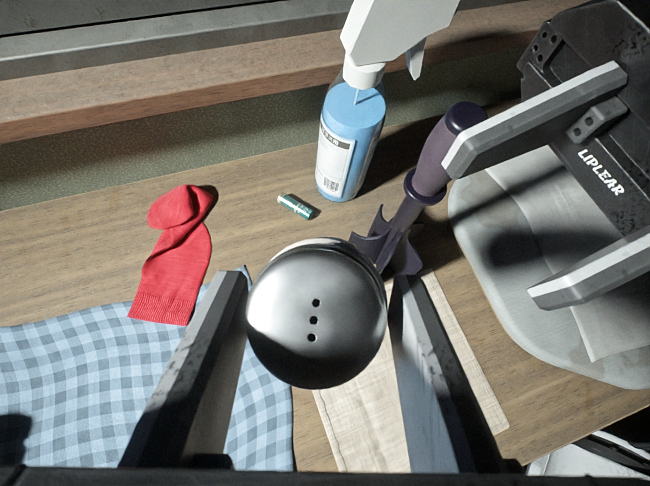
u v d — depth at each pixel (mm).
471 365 388
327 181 415
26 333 363
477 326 407
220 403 78
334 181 407
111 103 295
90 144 388
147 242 414
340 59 336
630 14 107
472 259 413
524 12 390
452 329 402
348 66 283
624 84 114
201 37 314
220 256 414
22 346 358
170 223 407
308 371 84
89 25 300
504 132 111
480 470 54
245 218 437
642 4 108
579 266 102
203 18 316
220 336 80
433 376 69
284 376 85
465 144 112
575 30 124
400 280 100
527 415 373
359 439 350
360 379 372
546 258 411
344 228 443
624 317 391
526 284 399
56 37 292
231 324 86
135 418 341
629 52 112
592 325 384
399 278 101
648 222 128
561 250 419
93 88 297
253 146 483
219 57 324
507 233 423
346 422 355
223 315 85
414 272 369
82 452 327
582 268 96
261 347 85
